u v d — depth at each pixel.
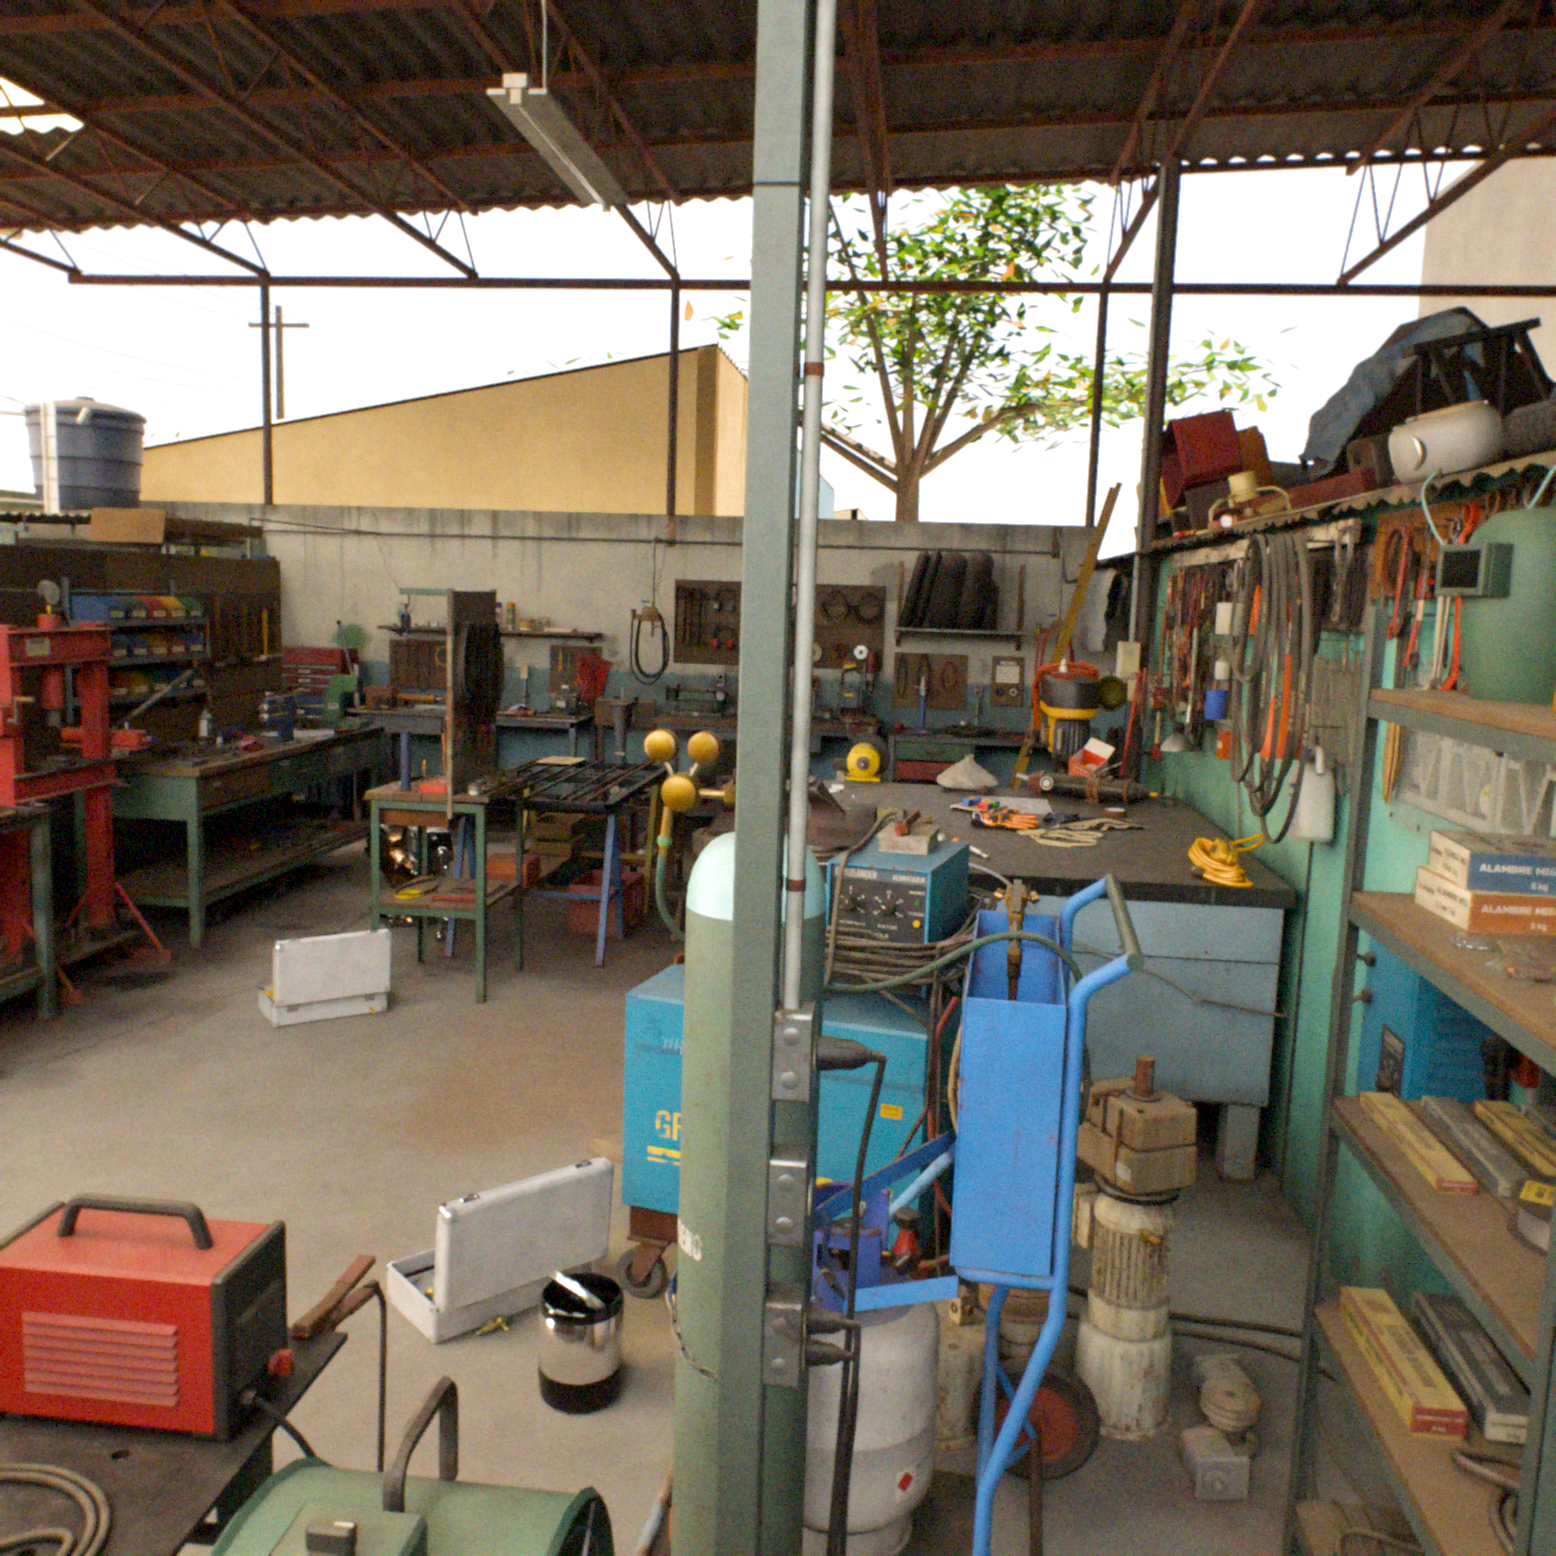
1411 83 7.681
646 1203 3.286
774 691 1.413
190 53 7.052
